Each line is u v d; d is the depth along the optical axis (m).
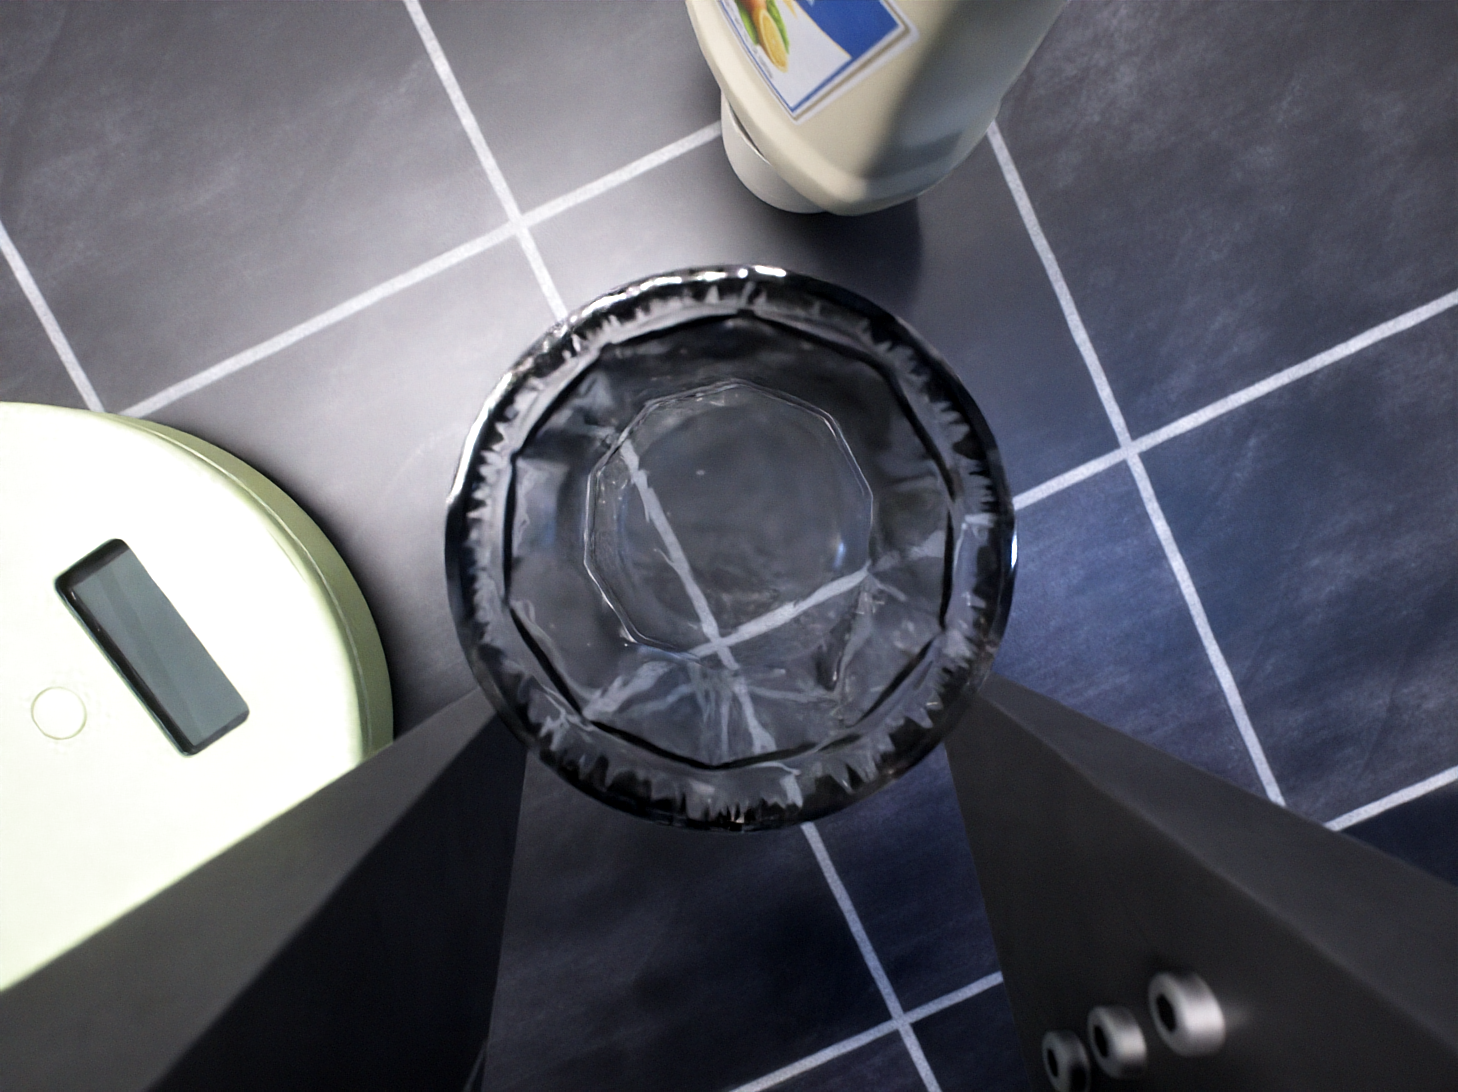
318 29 0.188
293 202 0.191
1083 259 0.194
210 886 0.067
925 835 0.206
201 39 0.188
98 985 0.054
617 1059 0.210
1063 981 0.092
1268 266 0.195
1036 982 0.100
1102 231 0.194
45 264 0.192
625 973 0.208
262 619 0.175
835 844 0.206
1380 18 0.190
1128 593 0.201
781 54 0.127
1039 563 0.200
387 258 0.193
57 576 0.175
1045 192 0.193
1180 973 0.067
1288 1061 0.056
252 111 0.190
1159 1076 0.073
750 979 0.209
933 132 0.127
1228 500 0.199
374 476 0.197
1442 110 0.192
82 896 0.180
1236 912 0.061
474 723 0.111
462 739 0.104
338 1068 0.065
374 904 0.073
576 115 0.190
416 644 0.200
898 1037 0.210
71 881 0.180
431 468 0.197
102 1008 0.051
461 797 0.100
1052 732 0.099
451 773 0.096
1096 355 0.196
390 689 0.197
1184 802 0.077
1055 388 0.197
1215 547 0.200
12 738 0.177
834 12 0.106
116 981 0.054
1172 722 0.204
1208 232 0.194
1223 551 0.200
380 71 0.189
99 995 0.052
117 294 0.193
